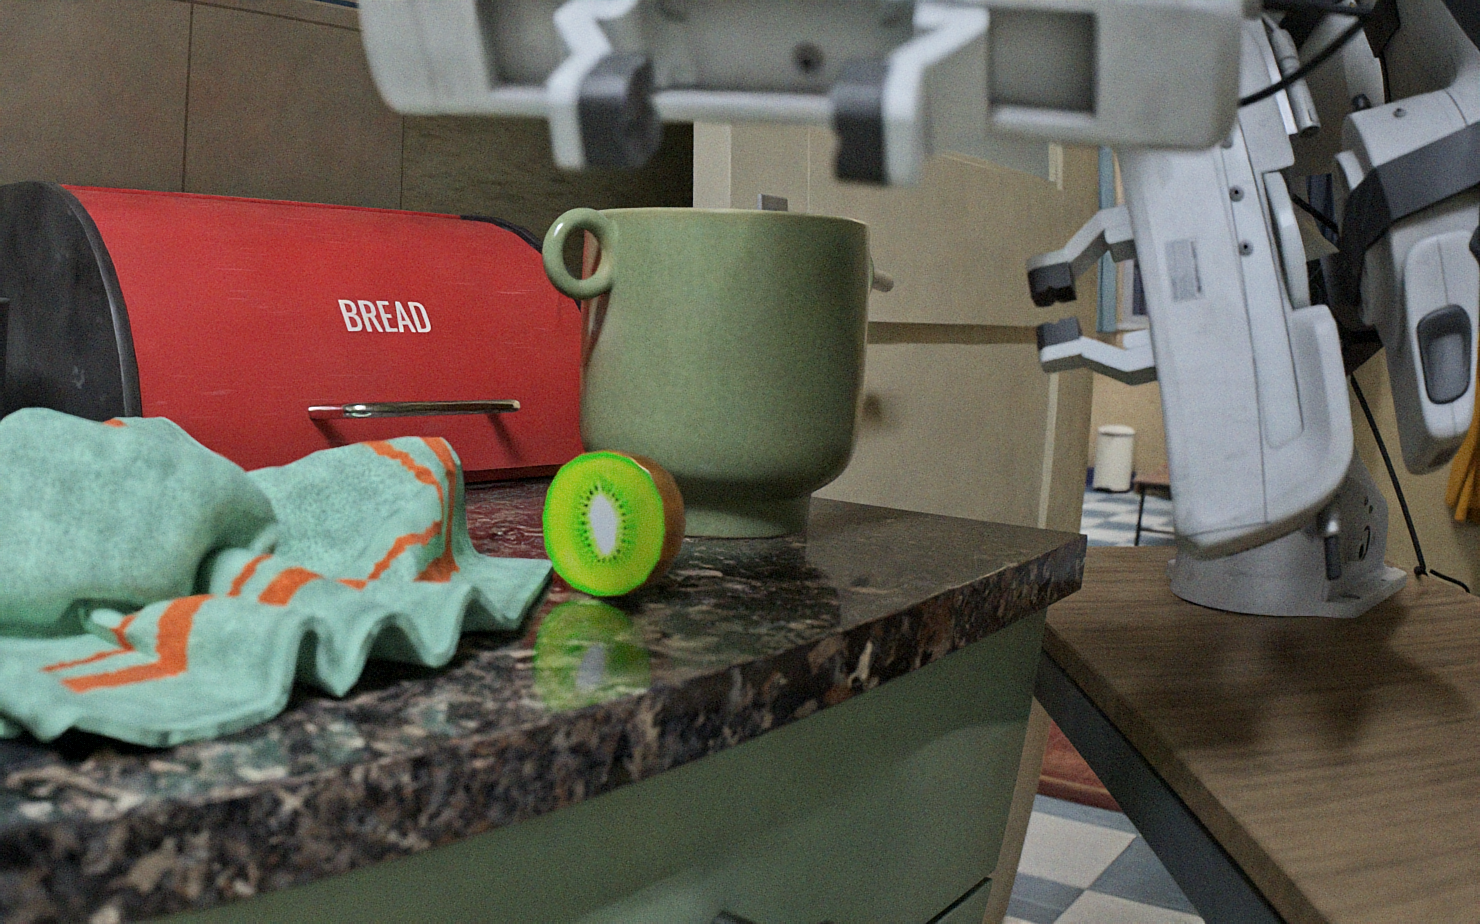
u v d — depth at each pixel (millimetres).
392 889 312
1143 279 368
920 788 485
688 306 555
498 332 764
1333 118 534
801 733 419
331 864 278
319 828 276
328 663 325
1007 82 219
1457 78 283
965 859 529
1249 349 330
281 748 292
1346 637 498
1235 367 333
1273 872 279
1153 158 374
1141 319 6245
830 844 441
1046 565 510
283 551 447
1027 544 529
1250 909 290
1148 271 366
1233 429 327
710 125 1001
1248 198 345
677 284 558
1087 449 1613
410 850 292
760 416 545
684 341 556
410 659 350
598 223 582
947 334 1238
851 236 557
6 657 281
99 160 884
